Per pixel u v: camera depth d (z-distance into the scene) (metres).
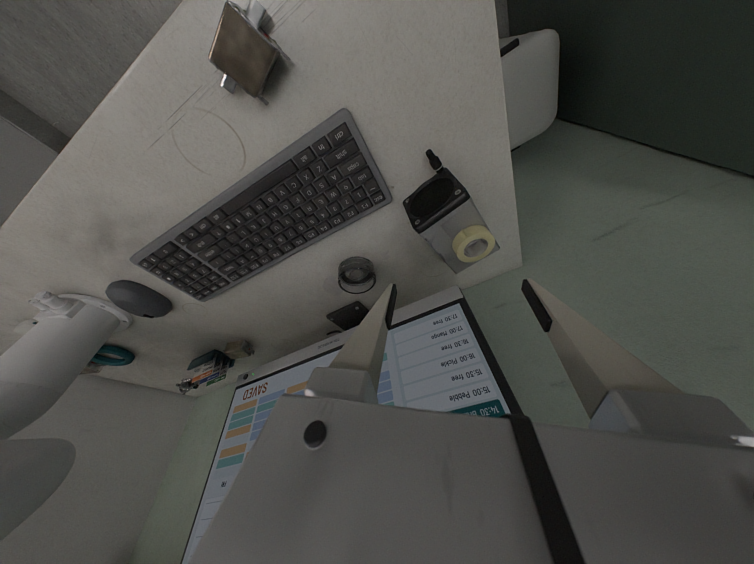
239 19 0.195
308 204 0.329
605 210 0.498
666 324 0.347
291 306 0.526
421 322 0.364
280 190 0.312
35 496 0.292
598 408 0.070
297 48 0.232
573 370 0.084
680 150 0.473
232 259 0.391
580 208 0.530
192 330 0.551
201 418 0.773
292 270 0.447
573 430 0.050
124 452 0.652
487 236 0.307
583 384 0.078
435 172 0.338
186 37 0.218
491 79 0.267
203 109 0.258
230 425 0.443
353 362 0.093
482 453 0.050
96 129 0.260
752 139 0.374
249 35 0.202
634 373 0.070
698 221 0.403
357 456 0.054
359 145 0.288
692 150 0.454
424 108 0.280
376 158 0.315
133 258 0.373
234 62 0.213
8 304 0.431
